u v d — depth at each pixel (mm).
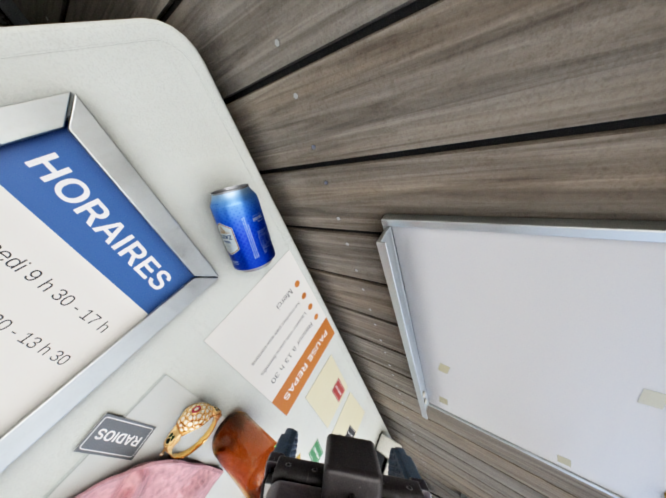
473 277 321
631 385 294
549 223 235
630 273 223
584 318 274
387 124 271
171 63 293
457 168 260
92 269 249
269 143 390
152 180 288
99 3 402
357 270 475
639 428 327
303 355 540
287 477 147
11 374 213
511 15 175
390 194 326
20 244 211
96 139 237
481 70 202
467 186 266
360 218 384
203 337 355
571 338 298
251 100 355
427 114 243
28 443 219
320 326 582
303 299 524
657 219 200
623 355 276
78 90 234
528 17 172
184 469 335
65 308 236
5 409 212
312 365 570
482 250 290
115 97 255
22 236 211
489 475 787
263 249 345
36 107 206
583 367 315
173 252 304
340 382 679
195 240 333
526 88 194
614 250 219
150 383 305
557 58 176
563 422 405
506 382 421
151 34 275
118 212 261
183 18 331
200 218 336
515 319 327
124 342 269
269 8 262
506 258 280
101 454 270
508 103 206
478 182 257
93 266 249
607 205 212
